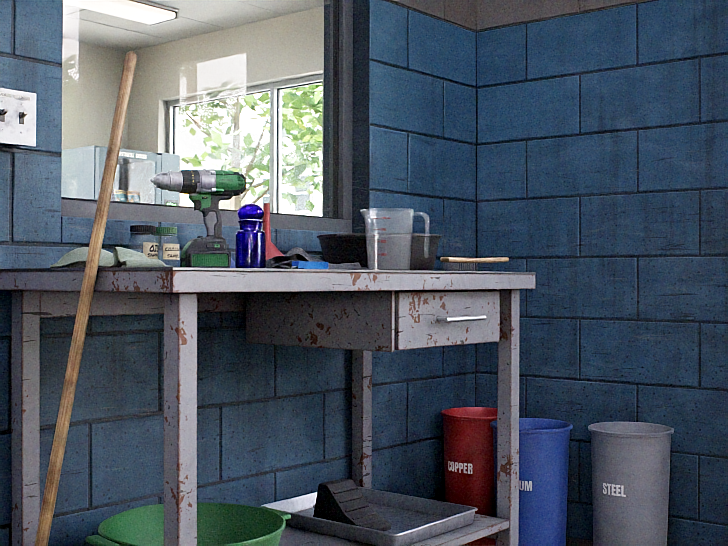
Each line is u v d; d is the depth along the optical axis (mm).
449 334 2431
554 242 3343
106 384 2326
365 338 2319
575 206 3294
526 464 2921
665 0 3097
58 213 2226
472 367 3525
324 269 2018
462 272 2403
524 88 3421
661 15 3105
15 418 2101
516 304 2652
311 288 1989
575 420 3289
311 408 2873
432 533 2443
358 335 2332
